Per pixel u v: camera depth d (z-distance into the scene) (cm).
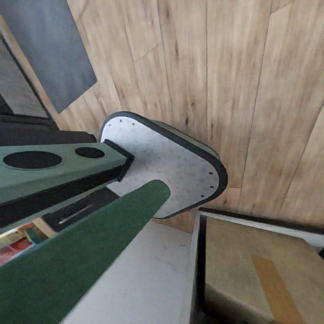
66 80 58.1
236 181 42.2
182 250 62.7
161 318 39.2
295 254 28.5
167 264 56.5
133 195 5.9
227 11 24.8
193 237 36.0
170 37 31.3
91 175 21.2
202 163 20.8
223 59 28.6
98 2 35.4
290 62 24.1
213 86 32.1
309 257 27.4
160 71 36.5
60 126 85.7
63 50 49.9
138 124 23.3
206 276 26.0
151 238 73.7
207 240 35.0
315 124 26.7
